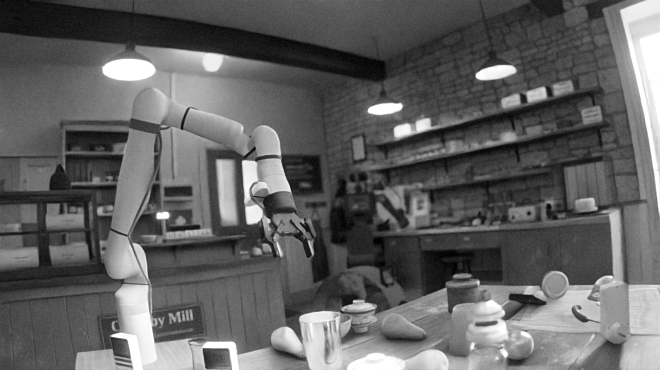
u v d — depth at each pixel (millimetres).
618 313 675
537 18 3379
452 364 771
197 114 1030
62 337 1664
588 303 967
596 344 691
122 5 2873
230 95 5000
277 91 5468
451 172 4245
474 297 1143
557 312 960
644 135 2619
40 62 3518
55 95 3612
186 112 1030
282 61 4085
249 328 2358
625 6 2667
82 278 1768
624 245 2673
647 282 2593
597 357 633
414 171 4649
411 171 4675
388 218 4352
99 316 1804
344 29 3952
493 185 3852
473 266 3958
